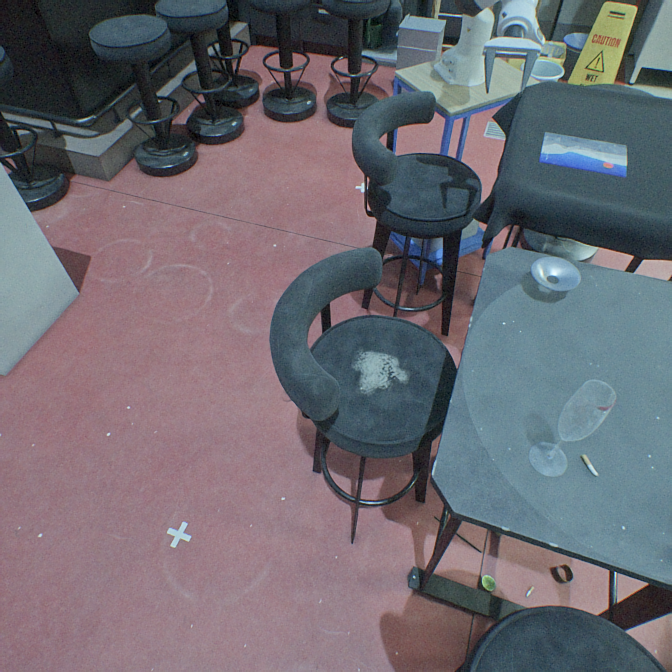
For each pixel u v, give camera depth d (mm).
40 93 3126
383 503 1605
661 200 1349
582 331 1079
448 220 1706
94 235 2834
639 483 872
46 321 2399
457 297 2518
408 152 3310
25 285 2229
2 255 2080
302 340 1117
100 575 1740
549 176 1420
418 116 1800
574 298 1137
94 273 2648
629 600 1322
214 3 2850
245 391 2192
